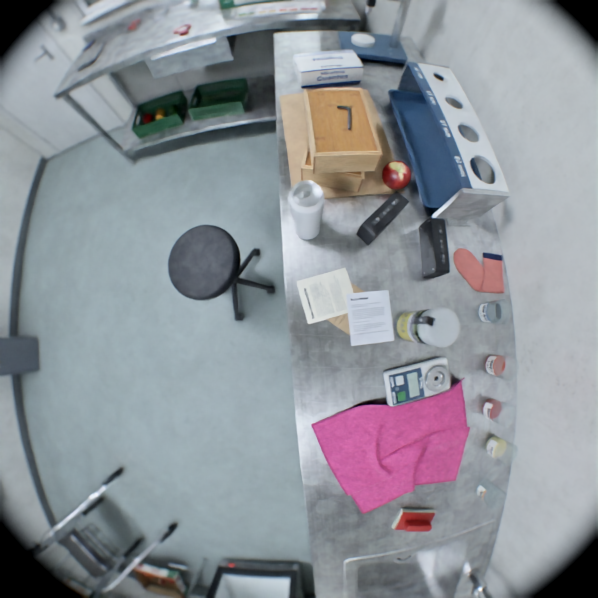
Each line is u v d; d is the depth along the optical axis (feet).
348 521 1.529
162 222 5.089
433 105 1.544
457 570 1.411
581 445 0.896
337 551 1.474
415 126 2.021
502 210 1.767
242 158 5.289
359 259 1.842
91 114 4.753
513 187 1.574
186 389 4.555
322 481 1.596
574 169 0.958
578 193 0.976
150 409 4.483
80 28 2.300
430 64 1.638
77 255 5.031
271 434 4.416
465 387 1.683
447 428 1.628
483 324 1.754
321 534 1.510
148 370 4.611
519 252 1.635
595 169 0.802
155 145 5.446
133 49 2.473
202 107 4.384
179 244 3.081
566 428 1.064
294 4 2.470
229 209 5.096
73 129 4.973
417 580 1.788
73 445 4.283
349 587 1.376
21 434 4.001
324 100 1.594
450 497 1.532
